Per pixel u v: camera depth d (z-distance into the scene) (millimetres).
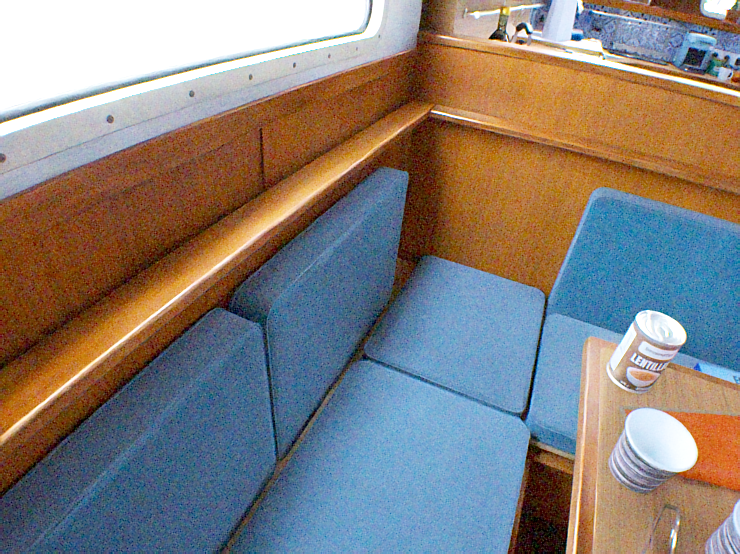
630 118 1020
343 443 831
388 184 969
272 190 676
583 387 649
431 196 1313
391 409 905
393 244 1103
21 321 377
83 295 437
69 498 365
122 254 471
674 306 1080
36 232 358
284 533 683
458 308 1186
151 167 458
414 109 1122
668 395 634
